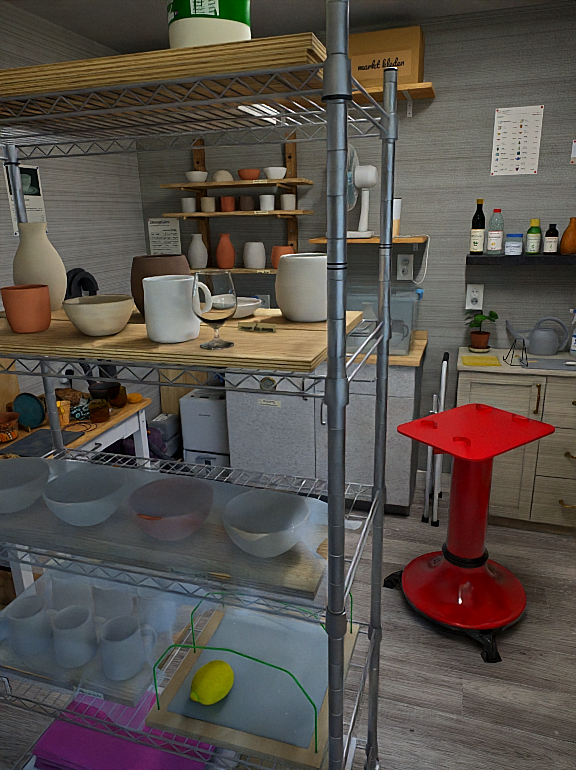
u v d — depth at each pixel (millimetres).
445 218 2841
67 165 2706
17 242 2442
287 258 1015
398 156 2823
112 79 735
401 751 1672
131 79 727
